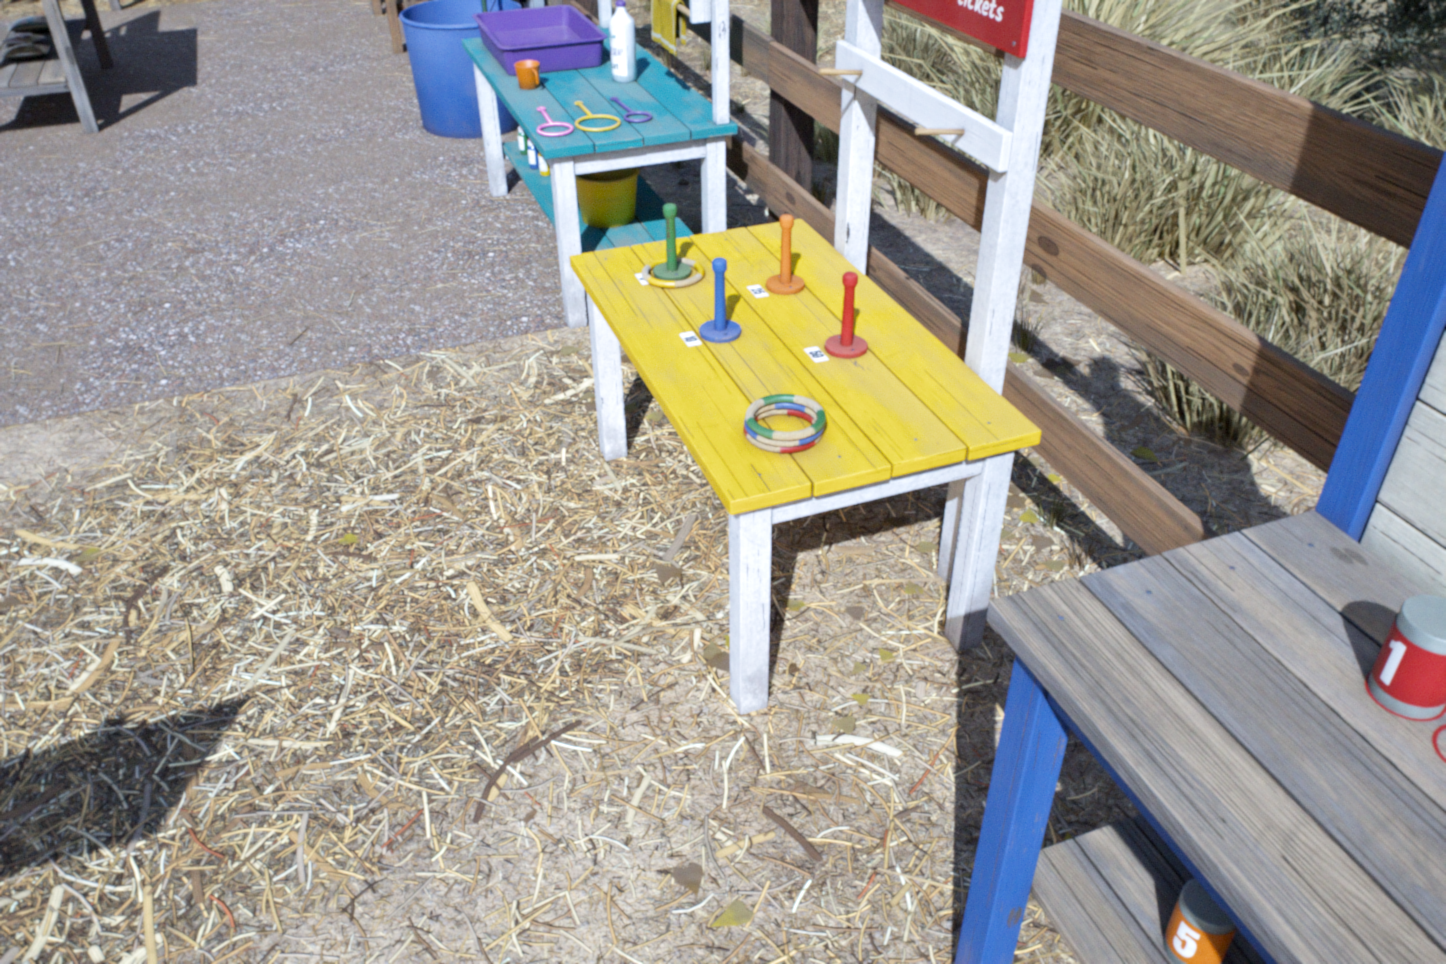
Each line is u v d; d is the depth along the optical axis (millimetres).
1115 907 1582
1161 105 1898
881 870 1984
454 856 2015
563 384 3363
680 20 3450
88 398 3311
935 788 2131
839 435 2096
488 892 1954
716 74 3349
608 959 1850
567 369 3436
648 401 3280
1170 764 1151
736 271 2679
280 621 2523
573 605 2560
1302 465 2991
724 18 3264
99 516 2846
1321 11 5493
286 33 6762
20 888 1965
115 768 2183
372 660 2420
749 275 2661
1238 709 1211
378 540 2759
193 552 2726
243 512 2856
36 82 5098
